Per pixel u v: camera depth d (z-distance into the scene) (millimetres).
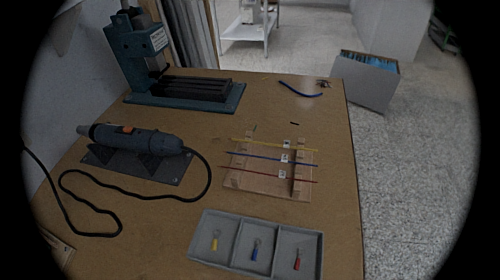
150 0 571
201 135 441
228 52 2715
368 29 2492
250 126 452
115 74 551
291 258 265
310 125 444
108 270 261
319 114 467
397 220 1086
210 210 303
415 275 870
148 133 327
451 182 1205
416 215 1091
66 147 435
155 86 536
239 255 271
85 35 435
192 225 308
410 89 1952
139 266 267
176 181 361
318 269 250
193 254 274
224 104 493
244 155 356
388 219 1096
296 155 350
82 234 292
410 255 946
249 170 333
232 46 2848
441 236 980
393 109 1748
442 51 2598
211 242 285
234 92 526
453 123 1586
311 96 510
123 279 254
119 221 309
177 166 383
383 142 1493
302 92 530
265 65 2403
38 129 360
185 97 513
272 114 476
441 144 1437
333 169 363
